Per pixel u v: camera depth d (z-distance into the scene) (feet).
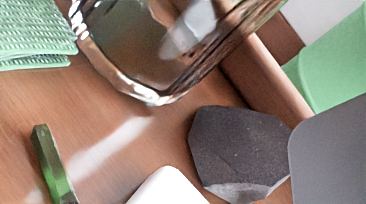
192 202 0.799
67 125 0.787
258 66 1.101
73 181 0.743
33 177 0.703
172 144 0.926
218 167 0.912
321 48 6.058
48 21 0.804
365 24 5.585
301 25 7.890
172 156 0.910
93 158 0.789
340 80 5.708
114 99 0.885
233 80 1.143
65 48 0.797
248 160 0.893
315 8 7.699
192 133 0.953
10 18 0.756
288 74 6.350
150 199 0.744
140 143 0.873
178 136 0.948
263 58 1.097
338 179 0.298
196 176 0.925
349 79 5.635
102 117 0.845
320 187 0.306
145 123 0.906
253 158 0.891
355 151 0.295
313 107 5.915
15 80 0.765
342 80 5.691
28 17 0.781
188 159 0.934
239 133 0.914
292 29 7.958
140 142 0.874
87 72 0.874
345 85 5.669
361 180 0.287
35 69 0.801
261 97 1.122
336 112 0.311
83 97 0.839
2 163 0.682
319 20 7.732
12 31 0.743
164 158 0.893
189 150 0.948
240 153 0.903
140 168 0.844
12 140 0.710
